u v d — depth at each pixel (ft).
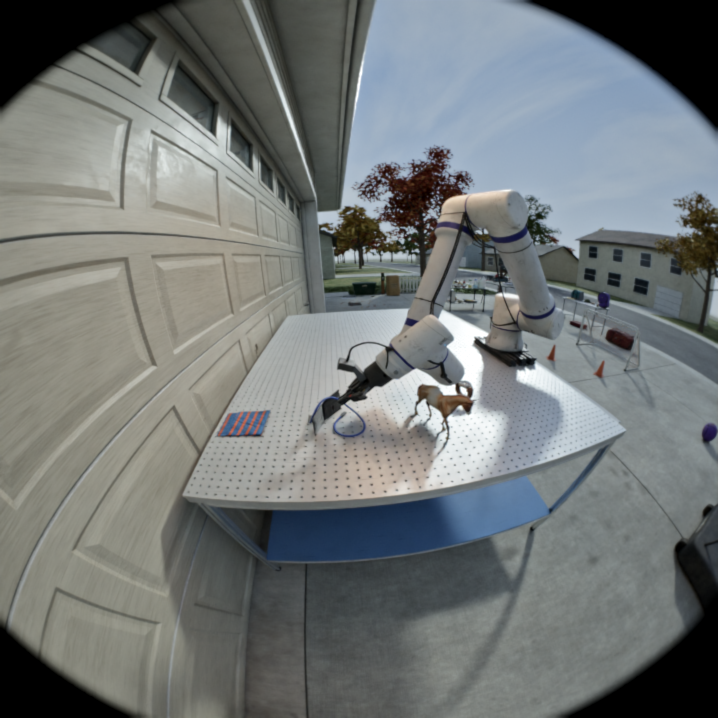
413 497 1.640
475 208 1.904
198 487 1.633
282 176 6.533
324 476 1.798
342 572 2.752
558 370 8.198
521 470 1.640
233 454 2.022
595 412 2.095
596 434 1.779
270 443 2.170
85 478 0.875
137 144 0.926
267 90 1.858
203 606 1.288
